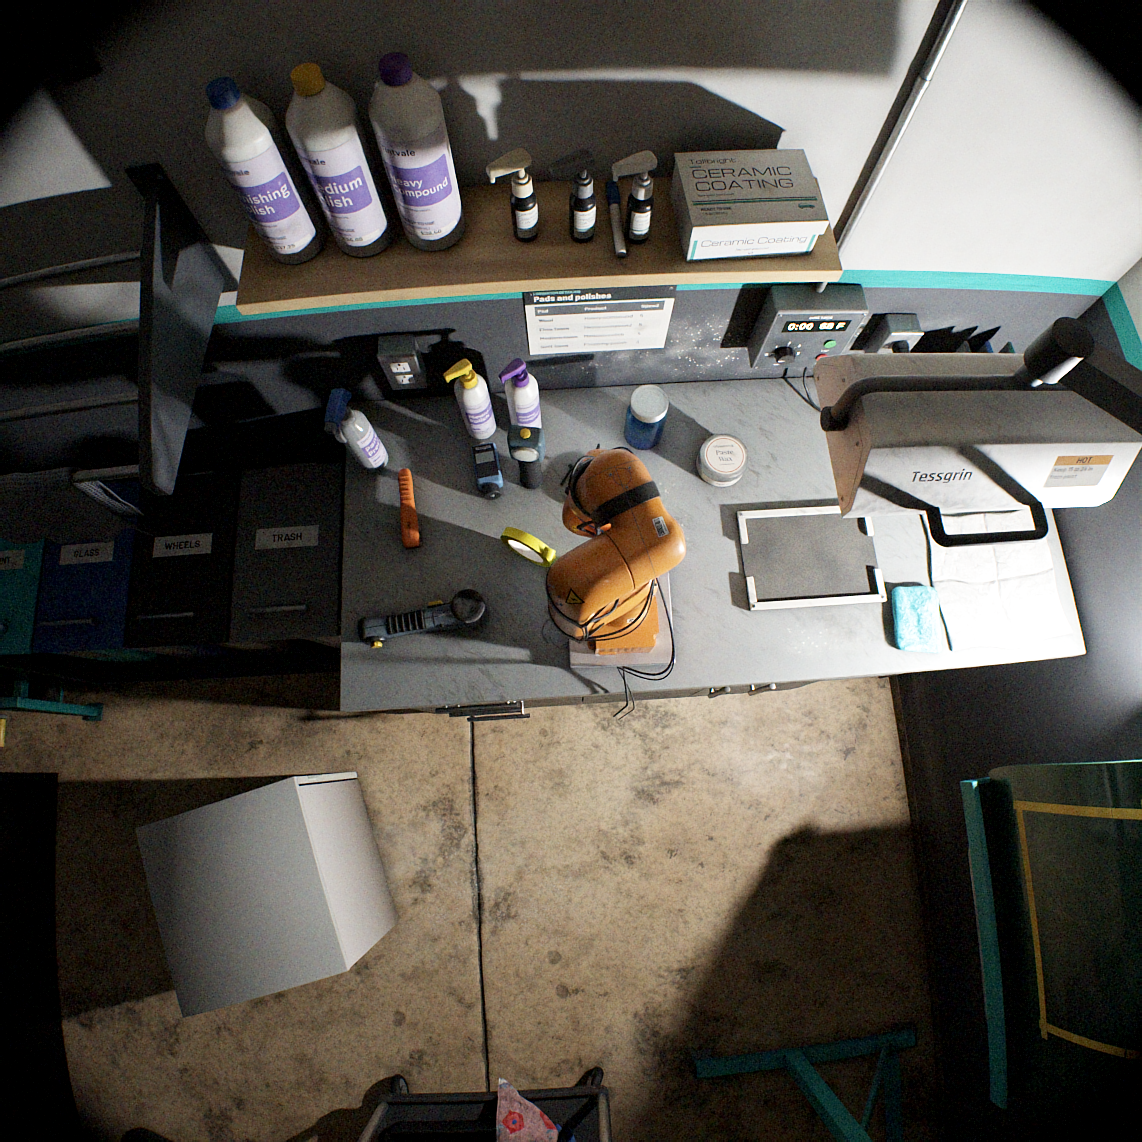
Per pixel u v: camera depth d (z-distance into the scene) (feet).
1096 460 2.226
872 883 6.367
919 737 6.320
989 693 5.153
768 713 6.803
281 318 3.499
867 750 6.710
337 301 2.641
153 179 2.470
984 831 4.268
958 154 2.644
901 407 2.176
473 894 6.325
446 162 2.291
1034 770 3.928
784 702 6.834
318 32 1.994
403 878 6.355
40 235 2.635
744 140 2.594
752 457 4.326
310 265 2.641
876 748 6.716
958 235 3.157
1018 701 4.780
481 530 4.178
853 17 2.038
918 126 2.507
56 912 6.165
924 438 2.148
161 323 2.560
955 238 3.179
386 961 6.148
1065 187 2.786
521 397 3.853
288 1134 5.678
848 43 2.146
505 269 2.632
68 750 6.612
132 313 3.284
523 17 2.031
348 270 2.630
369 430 3.884
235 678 6.846
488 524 4.189
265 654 6.488
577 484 2.802
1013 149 2.591
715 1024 6.024
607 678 3.943
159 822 4.943
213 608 4.657
